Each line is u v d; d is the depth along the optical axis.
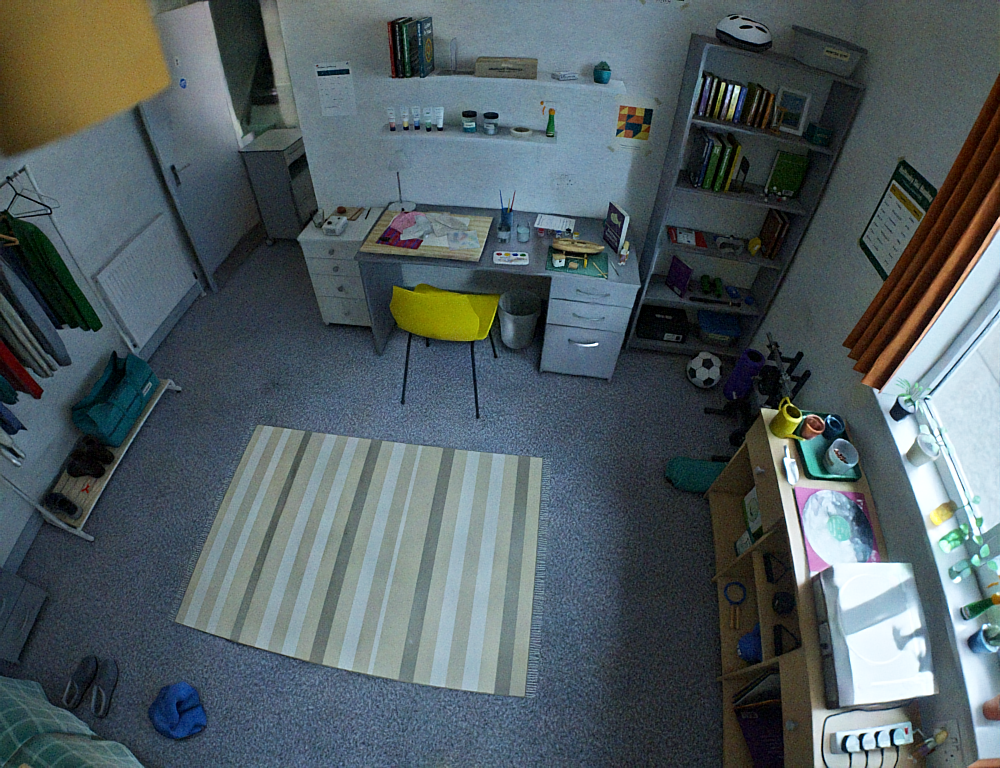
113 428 2.140
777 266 2.236
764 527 1.519
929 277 1.131
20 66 0.309
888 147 1.374
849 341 1.544
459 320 2.069
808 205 1.964
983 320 1.063
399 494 2.225
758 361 2.432
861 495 1.395
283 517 2.124
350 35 1.923
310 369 2.760
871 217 1.522
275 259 3.549
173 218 2.853
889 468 1.348
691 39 1.689
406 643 1.769
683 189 2.040
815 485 1.443
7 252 1.447
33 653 1.535
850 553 1.256
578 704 1.614
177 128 2.474
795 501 1.402
